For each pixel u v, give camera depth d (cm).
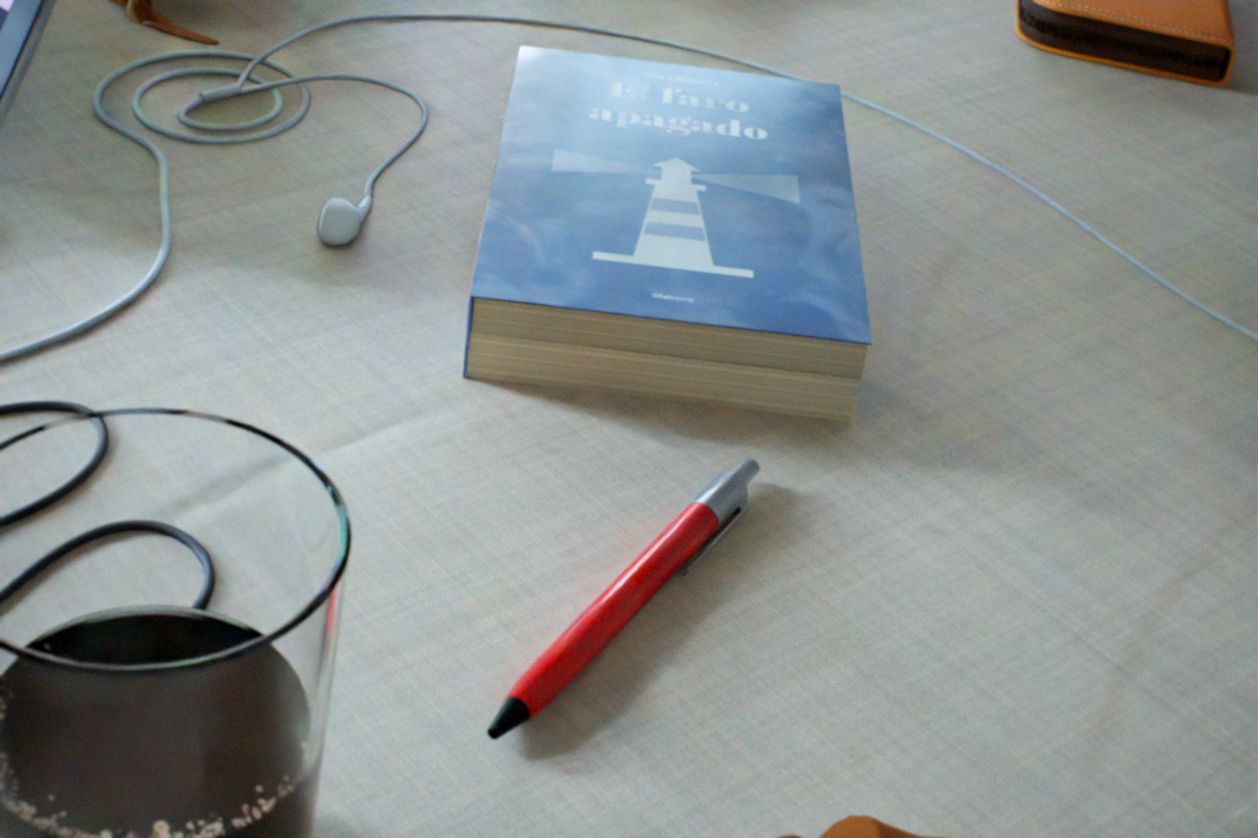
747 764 46.8
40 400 55.4
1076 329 65.3
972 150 75.7
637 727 47.5
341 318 61.0
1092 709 49.7
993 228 70.6
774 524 54.7
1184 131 79.6
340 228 63.9
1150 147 77.9
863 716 48.6
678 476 56.1
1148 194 74.4
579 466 56.0
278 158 69.1
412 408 57.4
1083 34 83.8
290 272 62.9
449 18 80.6
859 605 52.2
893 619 51.9
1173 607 53.5
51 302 60.0
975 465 58.1
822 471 57.1
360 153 70.1
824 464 57.4
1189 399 62.5
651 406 58.9
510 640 49.6
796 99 70.9
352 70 75.6
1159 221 72.6
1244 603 54.0
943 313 65.2
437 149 70.9
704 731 47.6
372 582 50.9
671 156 66.0
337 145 70.4
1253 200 75.1
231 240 64.2
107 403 56.0
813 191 65.1
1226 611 53.6
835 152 67.7
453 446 56.1
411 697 47.5
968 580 53.6
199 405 56.4
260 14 79.1
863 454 58.0
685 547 52.3
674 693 48.6
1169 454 59.8
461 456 55.8
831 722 48.3
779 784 46.4
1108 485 58.0
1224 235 72.3
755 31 82.9
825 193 65.1
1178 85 83.5
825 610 51.9
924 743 48.1
